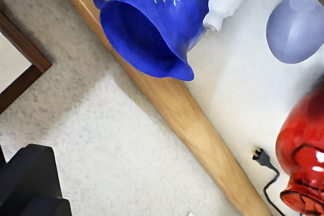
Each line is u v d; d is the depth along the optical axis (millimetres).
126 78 449
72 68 386
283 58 267
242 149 573
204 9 264
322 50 294
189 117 514
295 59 261
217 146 577
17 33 322
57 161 376
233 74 408
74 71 388
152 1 237
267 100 410
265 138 492
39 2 351
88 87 404
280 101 396
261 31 322
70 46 383
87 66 402
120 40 307
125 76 447
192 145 527
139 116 470
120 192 449
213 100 491
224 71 414
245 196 662
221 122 536
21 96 342
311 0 232
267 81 380
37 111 356
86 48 399
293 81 353
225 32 354
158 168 504
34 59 337
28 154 63
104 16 277
